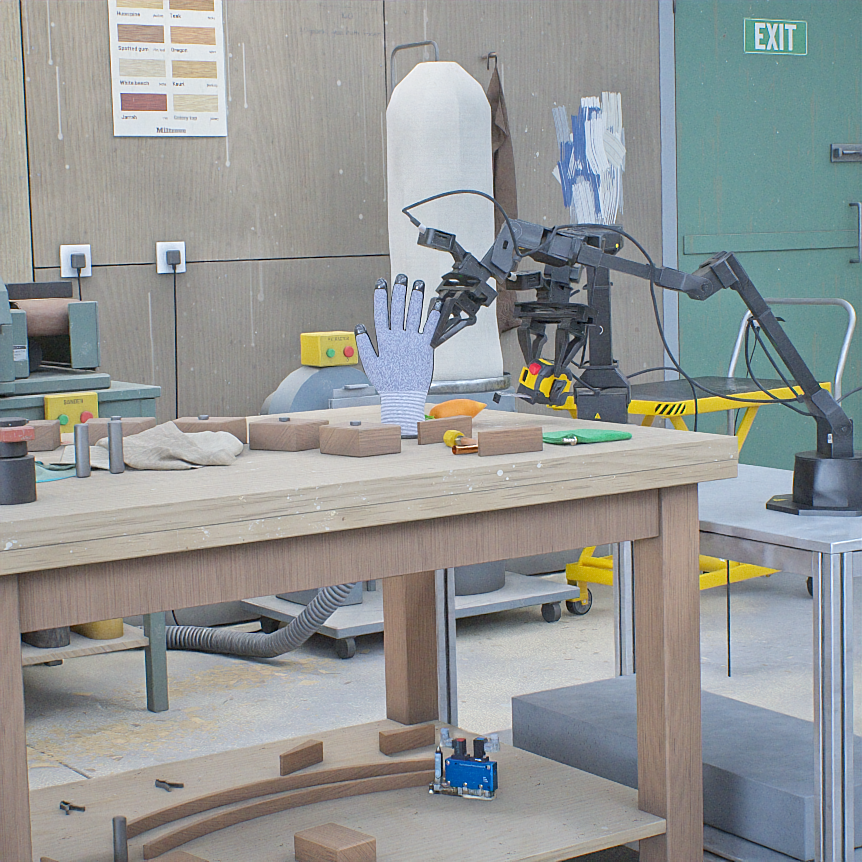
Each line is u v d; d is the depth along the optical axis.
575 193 5.974
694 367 6.317
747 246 6.406
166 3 5.128
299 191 5.409
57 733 4.270
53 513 2.173
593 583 5.873
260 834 2.765
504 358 5.864
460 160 5.104
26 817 2.203
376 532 2.463
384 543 2.471
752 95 6.377
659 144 6.158
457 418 2.791
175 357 5.190
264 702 4.506
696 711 2.793
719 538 2.824
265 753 3.192
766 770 2.978
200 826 2.760
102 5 5.028
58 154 4.988
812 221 6.579
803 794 2.849
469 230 5.136
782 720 3.270
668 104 6.163
